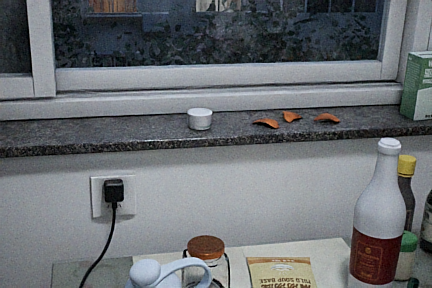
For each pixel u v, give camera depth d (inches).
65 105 46.79
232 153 46.36
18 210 44.52
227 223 48.55
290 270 42.38
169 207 46.96
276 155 47.20
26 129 44.73
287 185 48.39
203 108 46.45
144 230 47.26
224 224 48.53
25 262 46.19
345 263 44.81
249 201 48.22
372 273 38.91
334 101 51.35
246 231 49.19
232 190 47.54
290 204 49.10
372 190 37.82
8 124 45.61
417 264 45.38
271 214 49.08
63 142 42.56
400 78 53.25
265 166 47.35
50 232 45.69
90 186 44.98
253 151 46.66
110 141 42.96
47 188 44.35
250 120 47.83
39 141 42.62
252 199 48.21
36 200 44.52
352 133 46.49
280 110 50.32
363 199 38.23
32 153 41.93
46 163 43.64
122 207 45.75
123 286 41.86
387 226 37.48
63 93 48.53
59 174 44.15
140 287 26.35
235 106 49.69
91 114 47.47
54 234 45.82
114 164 44.73
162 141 43.57
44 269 46.73
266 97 49.95
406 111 49.48
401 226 37.93
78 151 42.55
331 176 48.91
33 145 41.91
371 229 37.83
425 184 51.09
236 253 45.70
